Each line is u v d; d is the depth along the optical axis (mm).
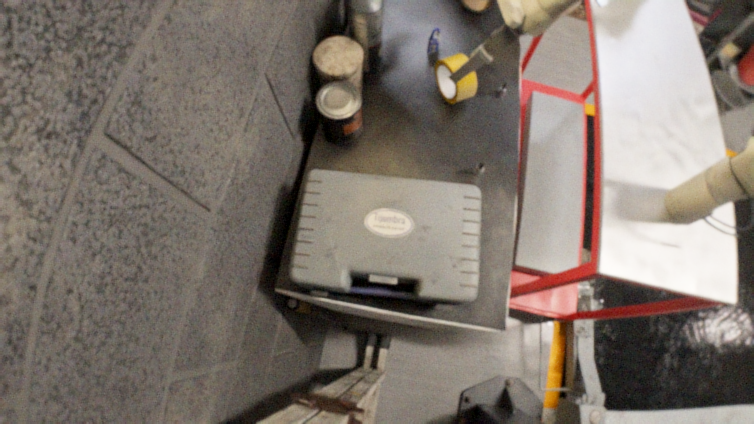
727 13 1831
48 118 190
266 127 585
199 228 430
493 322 673
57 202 212
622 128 784
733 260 679
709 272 674
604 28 886
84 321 252
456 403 1586
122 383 306
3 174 160
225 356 564
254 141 549
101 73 230
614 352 1631
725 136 2021
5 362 164
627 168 752
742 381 1515
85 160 238
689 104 813
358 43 745
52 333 215
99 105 237
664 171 750
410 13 910
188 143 374
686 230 705
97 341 269
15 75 152
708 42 2163
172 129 340
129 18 241
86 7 193
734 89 1915
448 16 906
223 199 482
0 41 134
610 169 751
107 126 253
